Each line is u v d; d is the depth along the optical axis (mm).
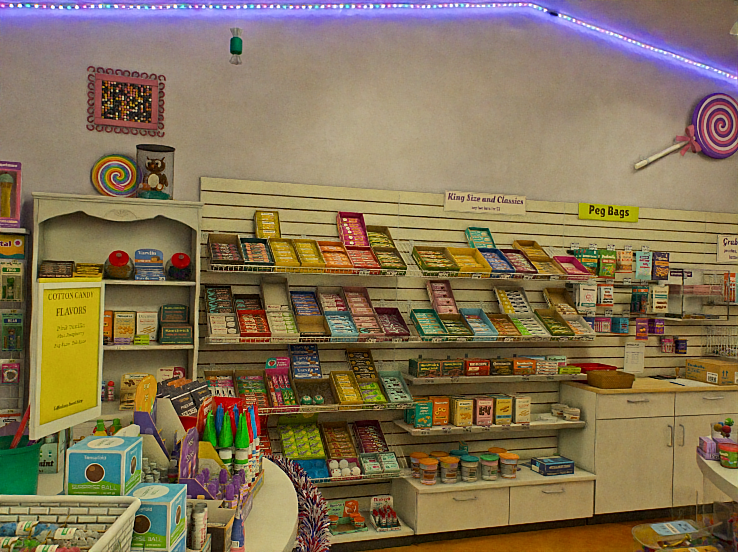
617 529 4448
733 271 5292
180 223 3952
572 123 4819
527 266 4310
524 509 4262
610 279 4915
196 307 3723
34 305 1346
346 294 4240
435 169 4483
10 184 3570
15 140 3680
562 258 4557
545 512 4312
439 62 4477
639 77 4995
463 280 4544
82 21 3776
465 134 4549
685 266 5143
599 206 4875
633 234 4984
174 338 3672
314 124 4211
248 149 4082
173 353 3953
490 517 4185
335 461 3960
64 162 3758
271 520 1478
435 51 4466
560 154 4792
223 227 4024
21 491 1447
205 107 3996
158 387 1943
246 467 1574
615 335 4965
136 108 3855
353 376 4099
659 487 4597
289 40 4151
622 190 4968
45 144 3726
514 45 4656
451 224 4507
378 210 4338
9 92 3667
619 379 4469
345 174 4282
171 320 3913
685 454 4663
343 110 4270
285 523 1463
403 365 4415
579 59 4826
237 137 4060
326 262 3872
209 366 4013
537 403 4763
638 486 4541
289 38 4150
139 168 3847
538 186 4740
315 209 4204
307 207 4187
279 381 3984
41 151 3721
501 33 4621
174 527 1144
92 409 1535
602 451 4444
